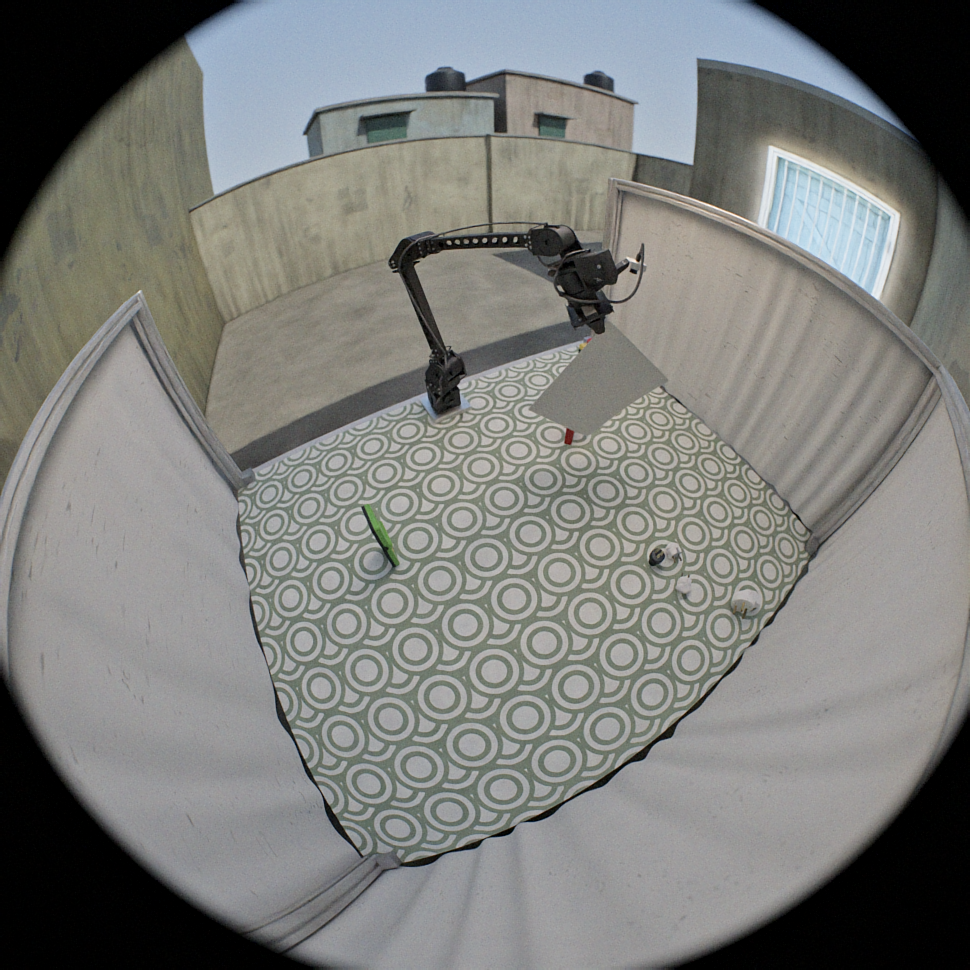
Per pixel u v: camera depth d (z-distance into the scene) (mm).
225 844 131
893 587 228
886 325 372
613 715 597
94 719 96
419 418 1175
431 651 708
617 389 840
